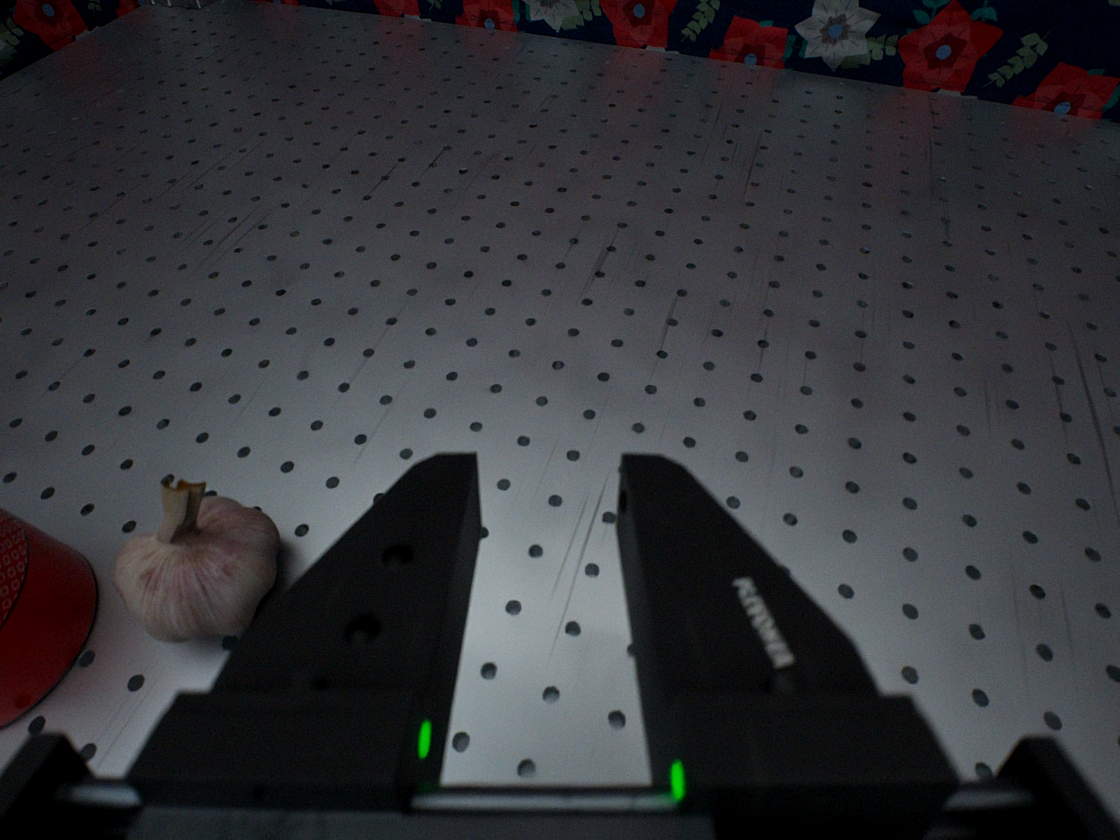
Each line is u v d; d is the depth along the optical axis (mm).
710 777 70
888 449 271
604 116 457
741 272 346
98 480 267
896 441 274
